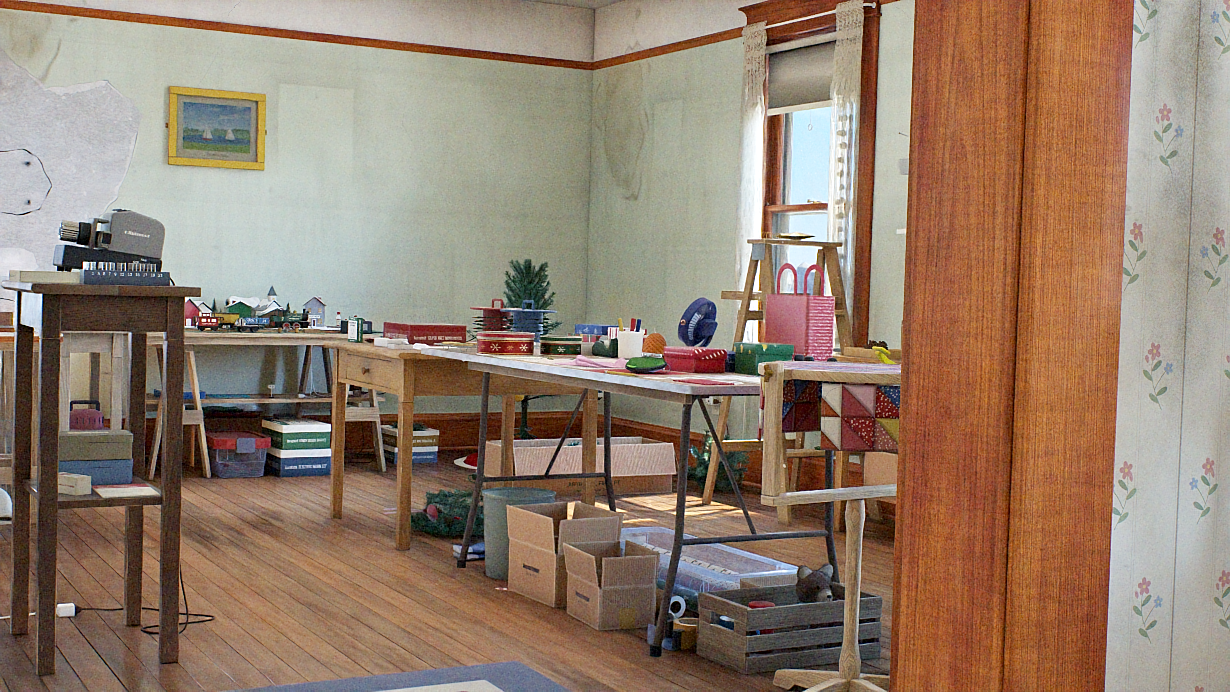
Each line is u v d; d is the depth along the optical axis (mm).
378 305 8554
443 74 8674
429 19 8617
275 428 7481
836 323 6779
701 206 8050
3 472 5798
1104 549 1420
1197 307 1494
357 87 8434
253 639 4118
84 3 7722
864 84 6817
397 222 8585
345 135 8412
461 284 8790
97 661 3840
